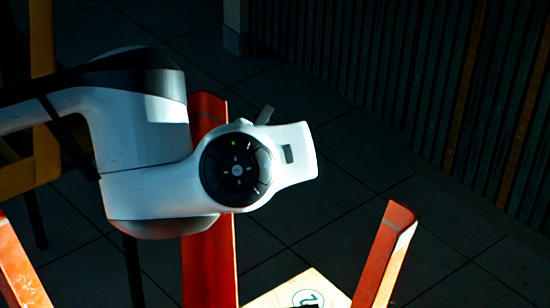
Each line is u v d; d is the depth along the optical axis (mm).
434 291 2510
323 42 2968
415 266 2578
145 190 794
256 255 2574
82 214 2660
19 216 2635
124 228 821
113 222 823
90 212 2665
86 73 773
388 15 2656
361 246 2625
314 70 3064
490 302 2492
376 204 2764
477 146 2602
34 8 1372
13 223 2612
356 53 2852
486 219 2738
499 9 2296
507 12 2282
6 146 1623
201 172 767
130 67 774
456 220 2731
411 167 2891
